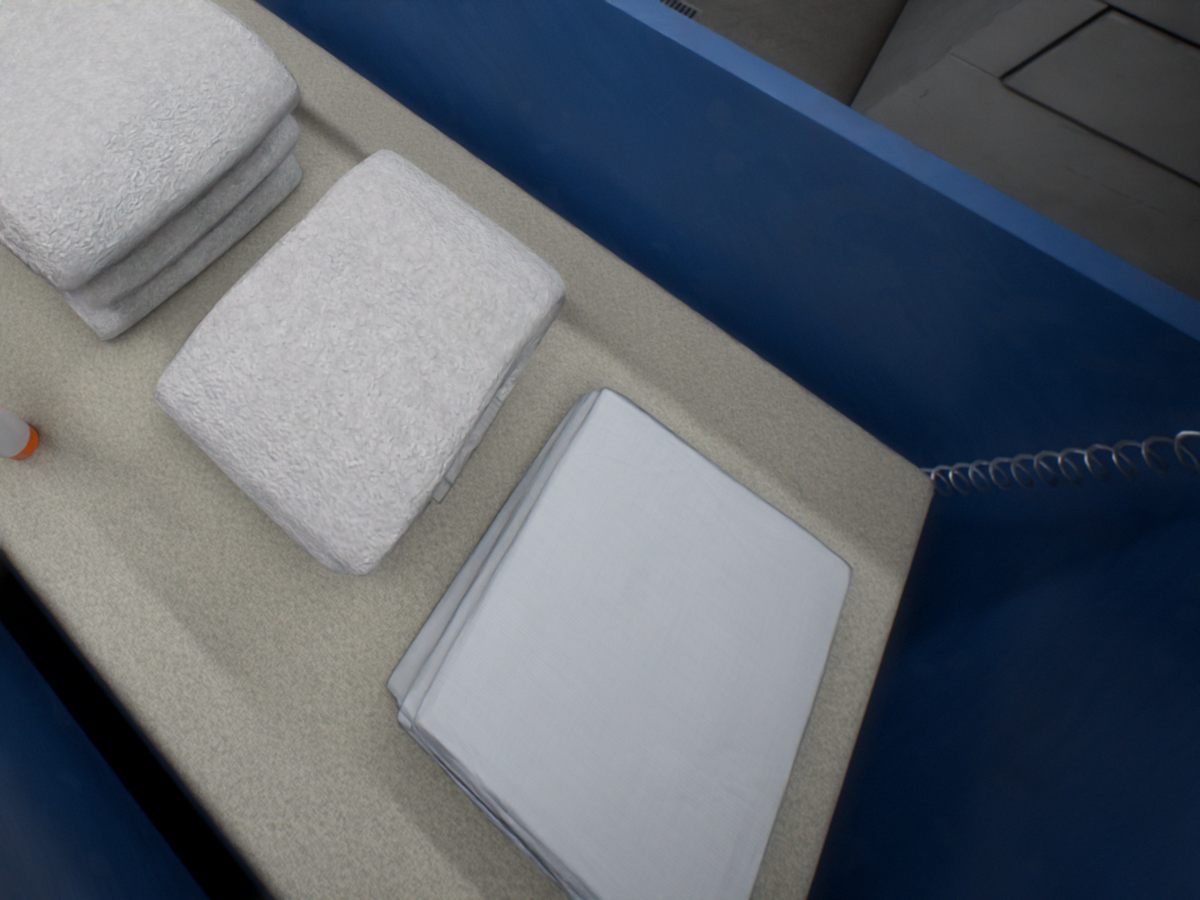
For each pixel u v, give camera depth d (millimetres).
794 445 480
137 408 465
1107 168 1117
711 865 328
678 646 377
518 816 334
